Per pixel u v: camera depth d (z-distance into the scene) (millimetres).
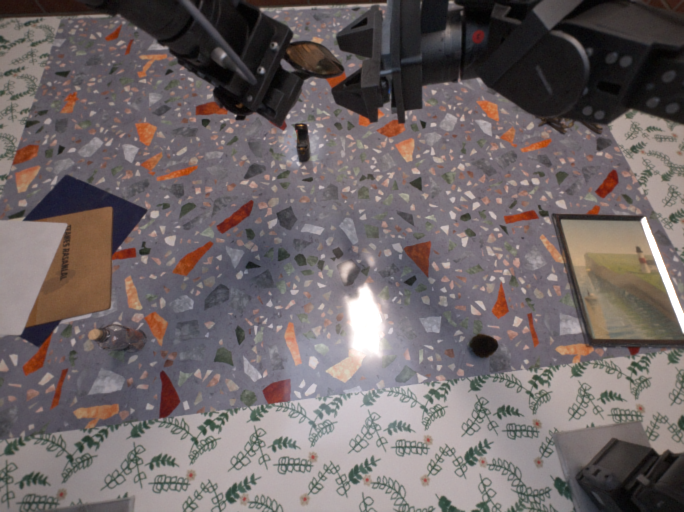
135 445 482
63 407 497
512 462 490
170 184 658
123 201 638
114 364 524
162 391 511
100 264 582
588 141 739
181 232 617
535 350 555
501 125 749
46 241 595
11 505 450
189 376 520
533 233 643
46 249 589
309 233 626
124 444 482
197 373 523
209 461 478
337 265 602
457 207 660
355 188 669
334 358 539
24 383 508
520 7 222
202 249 605
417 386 527
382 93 279
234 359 533
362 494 468
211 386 516
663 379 544
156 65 786
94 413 496
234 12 235
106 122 713
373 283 591
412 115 752
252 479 471
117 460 474
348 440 494
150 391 510
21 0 1015
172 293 571
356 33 322
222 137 708
